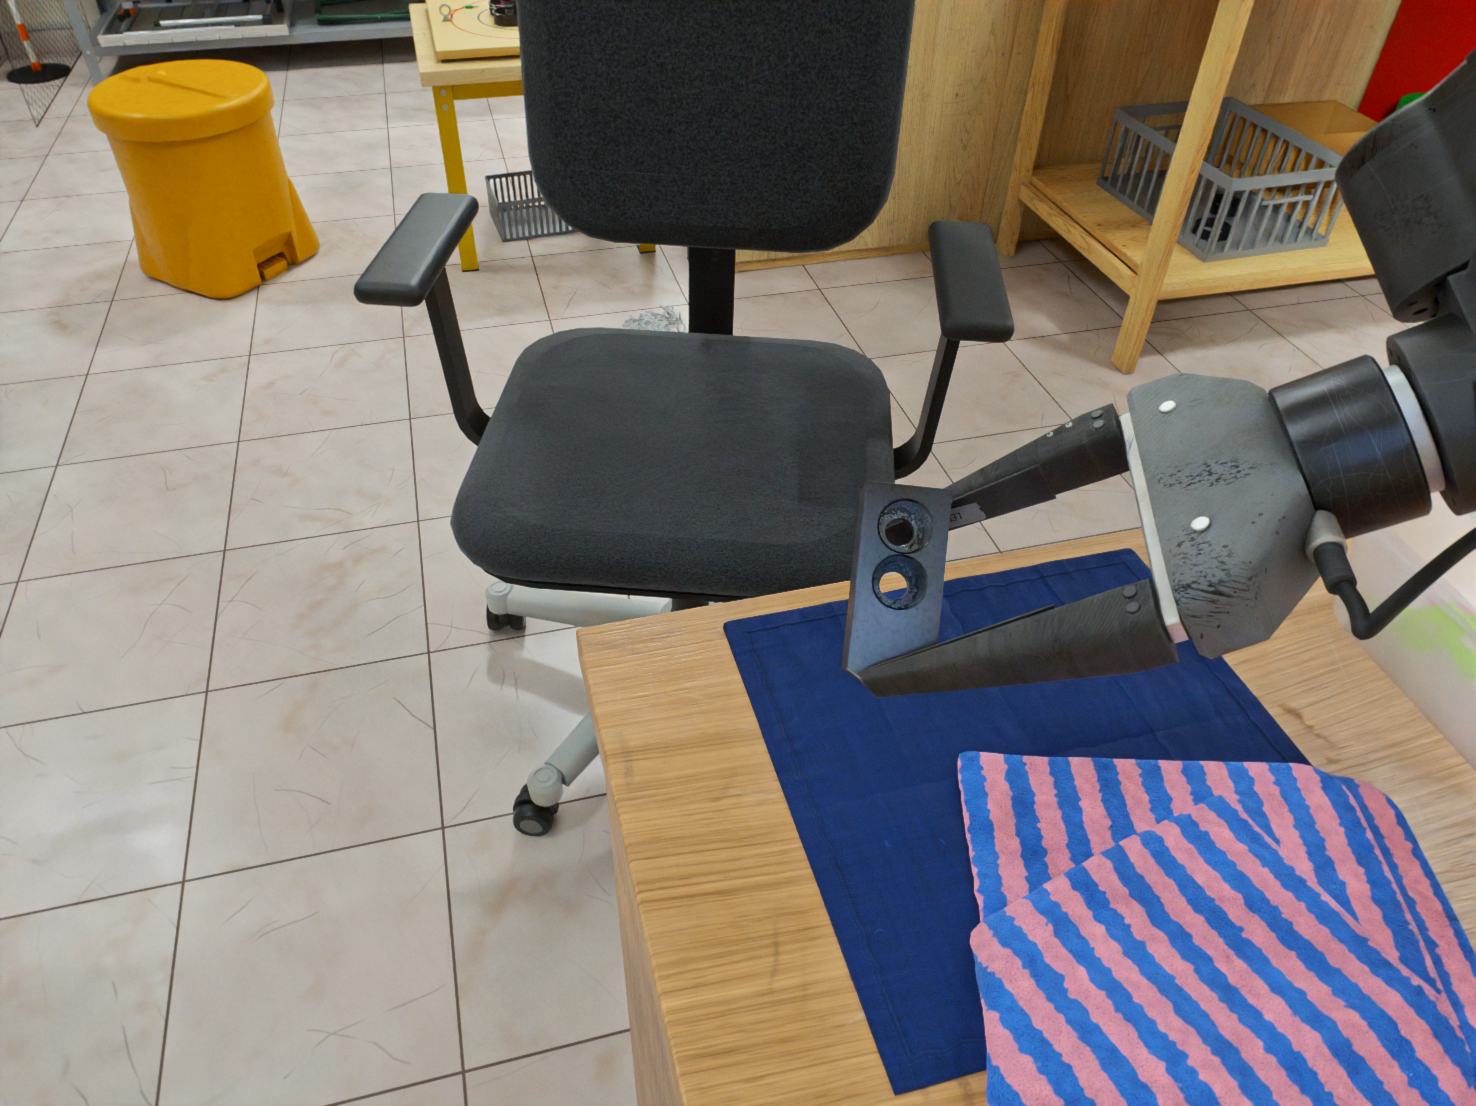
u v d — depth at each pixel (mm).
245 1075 1084
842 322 2265
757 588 1024
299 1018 1130
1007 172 2430
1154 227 1960
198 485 1807
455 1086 1081
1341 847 455
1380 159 310
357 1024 1126
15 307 2249
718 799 475
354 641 1543
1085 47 2276
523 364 1271
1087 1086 364
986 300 1003
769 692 521
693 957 419
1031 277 2438
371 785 1355
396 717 1439
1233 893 433
